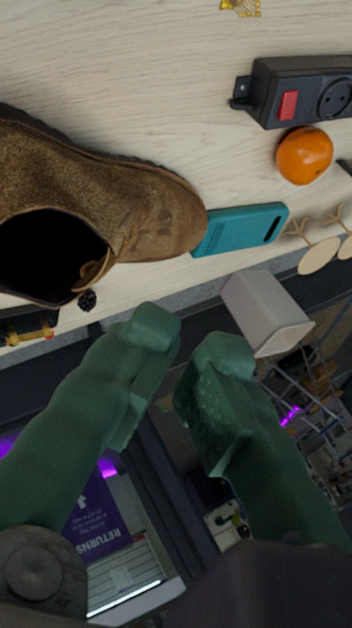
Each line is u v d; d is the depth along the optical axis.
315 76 0.348
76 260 0.362
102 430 0.096
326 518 0.098
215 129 0.401
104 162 0.343
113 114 0.335
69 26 0.259
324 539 0.091
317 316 4.249
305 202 0.584
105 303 0.544
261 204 0.533
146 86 0.327
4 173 0.231
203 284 2.623
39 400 2.200
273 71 0.339
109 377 0.112
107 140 0.353
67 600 0.056
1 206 0.220
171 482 1.908
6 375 2.255
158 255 0.427
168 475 1.926
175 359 3.327
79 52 0.278
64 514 0.073
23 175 0.236
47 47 0.264
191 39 0.310
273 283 2.760
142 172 0.368
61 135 0.315
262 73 0.348
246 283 2.613
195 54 0.323
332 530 0.095
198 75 0.341
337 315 4.591
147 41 0.295
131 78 0.315
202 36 0.312
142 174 0.361
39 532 0.064
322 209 0.623
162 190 0.373
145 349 0.126
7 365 2.275
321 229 0.672
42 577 0.057
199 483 7.996
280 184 0.523
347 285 3.975
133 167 0.370
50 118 0.309
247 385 0.136
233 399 0.124
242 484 0.114
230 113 0.393
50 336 0.478
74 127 0.327
